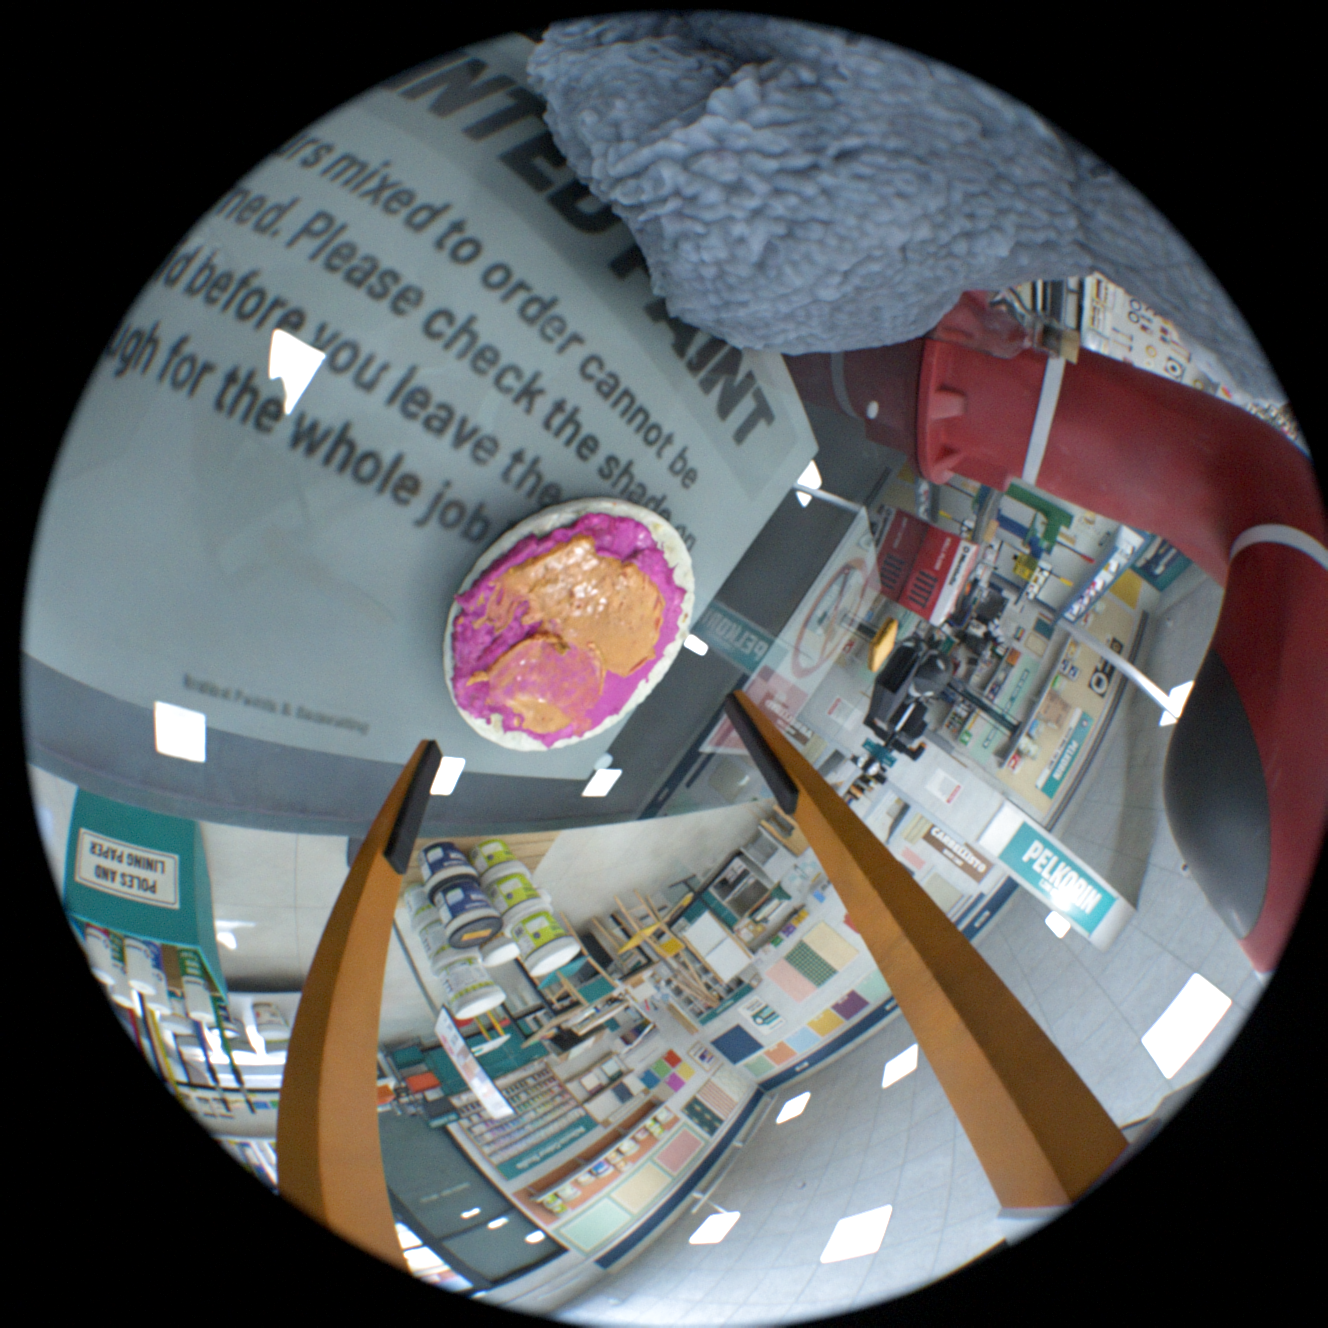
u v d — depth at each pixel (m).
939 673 0.882
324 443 0.055
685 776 0.284
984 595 2.771
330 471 0.059
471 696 0.102
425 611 0.097
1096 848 2.846
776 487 0.173
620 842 2.814
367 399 0.056
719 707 0.259
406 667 0.101
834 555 0.254
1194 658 2.096
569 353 0.082
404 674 0.102
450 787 0.137
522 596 0.097
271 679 0.069
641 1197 1.992
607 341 0.086
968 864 4.707
